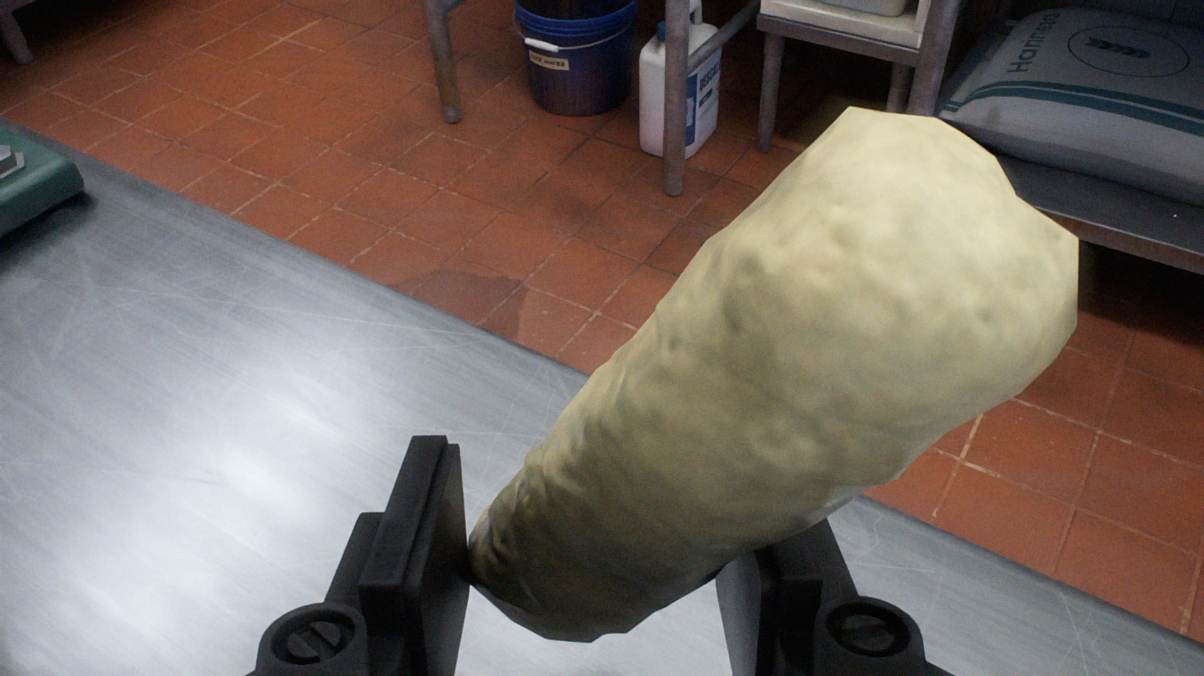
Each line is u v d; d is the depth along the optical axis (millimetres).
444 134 2028
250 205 1862
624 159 1933
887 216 73
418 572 115
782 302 78
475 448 231
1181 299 1568
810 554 116
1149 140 1401
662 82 1805
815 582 112
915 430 83
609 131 2012
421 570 116
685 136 1873
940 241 73
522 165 1928
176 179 1939
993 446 1359
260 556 210
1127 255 1654
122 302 275
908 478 1325
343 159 1970
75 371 255
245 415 241
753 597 120
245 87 2207
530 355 255
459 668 190
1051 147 1474
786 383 81
